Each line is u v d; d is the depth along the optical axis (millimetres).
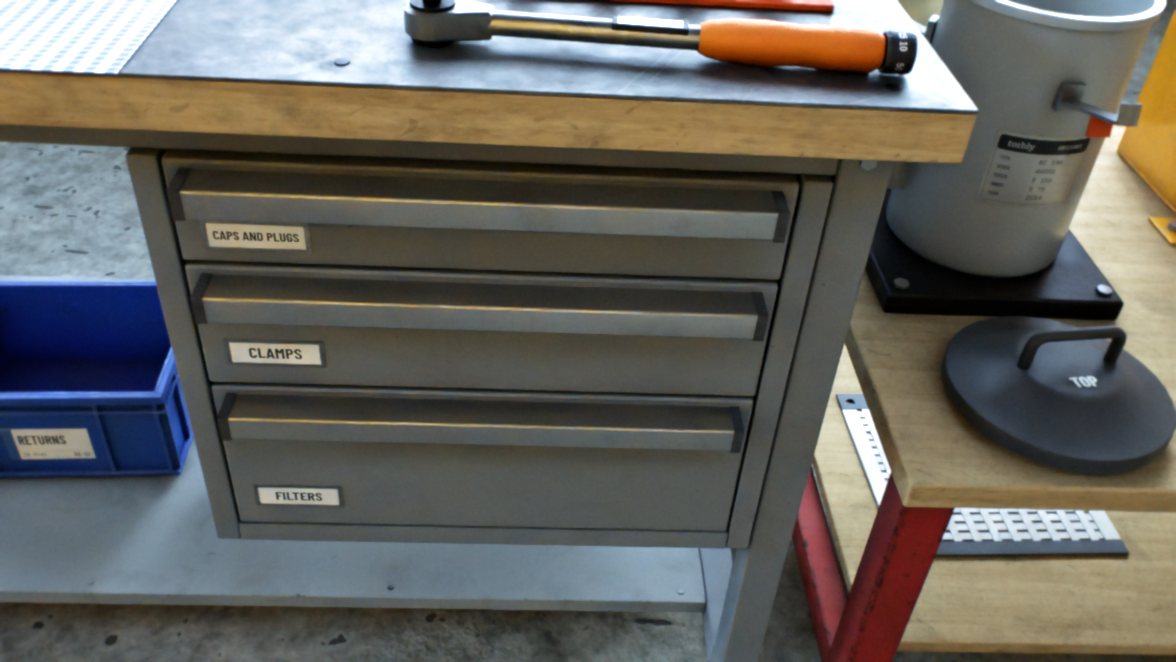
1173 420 943
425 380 837
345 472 900
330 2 745
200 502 1271
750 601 1035
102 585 1165
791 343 824
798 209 748
